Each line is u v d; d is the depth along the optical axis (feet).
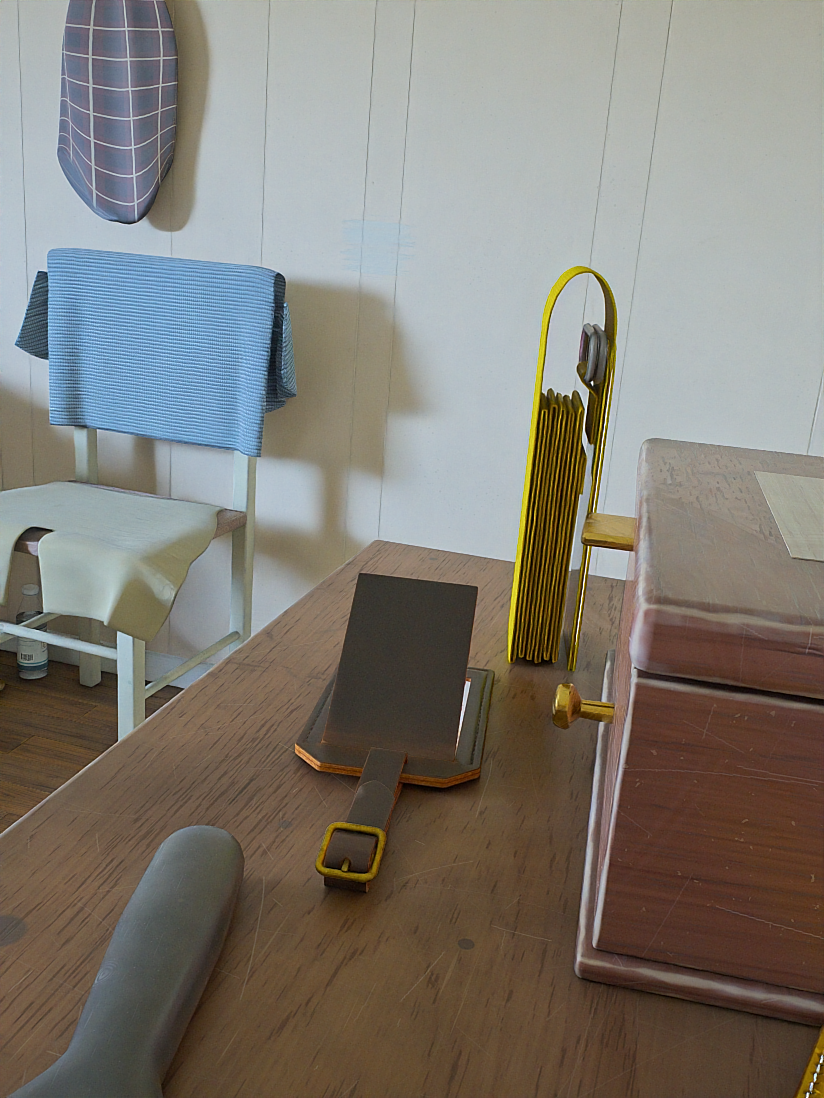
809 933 0.926
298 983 0.944
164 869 0.991
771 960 0.941
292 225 6.472
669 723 0.898
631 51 5.667
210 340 6.400
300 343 6.663
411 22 5.953
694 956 0.956
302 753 1.312
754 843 0.913
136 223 6.768
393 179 6.218
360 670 1.393
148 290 6.473
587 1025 0.922
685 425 6.111
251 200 6.505
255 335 6.260
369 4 5.993
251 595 6.914
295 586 7.143
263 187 6.462
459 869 1.128
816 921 0.921
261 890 1.068
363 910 1.050
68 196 6.856
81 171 6.600
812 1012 0.933
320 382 6.695
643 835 0.932
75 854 1.101
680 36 5.580
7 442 7.507
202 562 7.305
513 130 5.950
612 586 2.069
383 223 6.306
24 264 7.083
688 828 0.921
